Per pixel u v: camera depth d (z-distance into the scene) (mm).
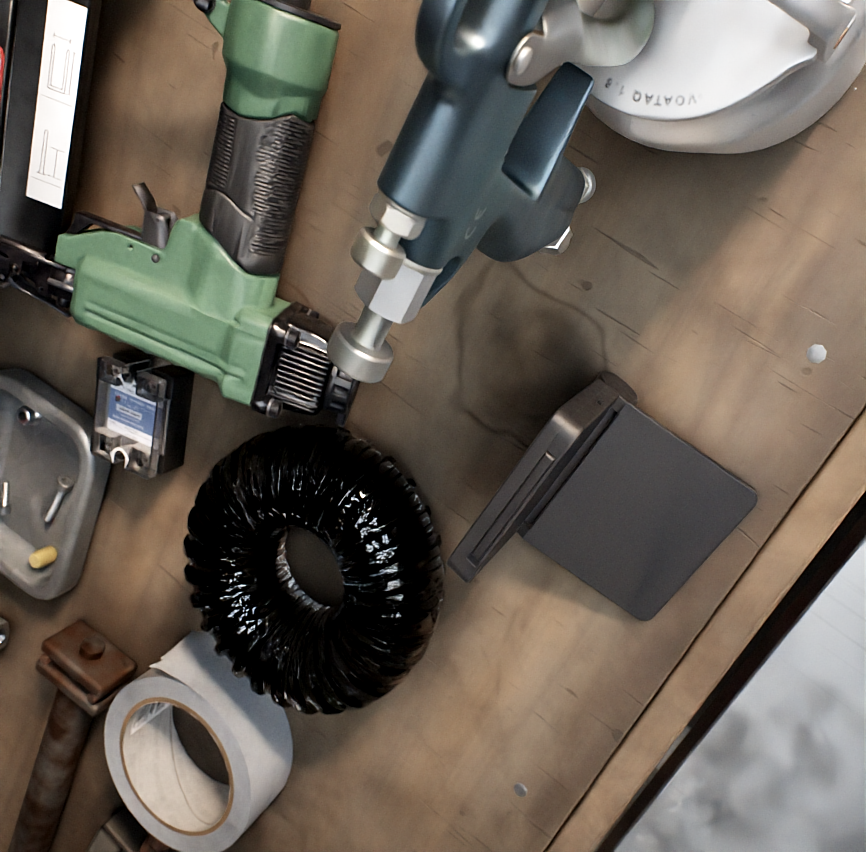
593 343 419
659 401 413
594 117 397
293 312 451
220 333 440
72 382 562
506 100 172
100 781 637
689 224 390
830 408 384
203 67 473
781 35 228
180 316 440
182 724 591
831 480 390
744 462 403
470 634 483
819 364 382
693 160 384
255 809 527
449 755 507
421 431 468
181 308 439
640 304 406
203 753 589
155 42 481
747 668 638
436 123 165
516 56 161
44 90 425
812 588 606
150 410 511
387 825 538
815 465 391
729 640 425
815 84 254
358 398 479
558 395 432
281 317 437
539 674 471
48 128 431
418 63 424
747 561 413
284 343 434
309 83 400
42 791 620
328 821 557
